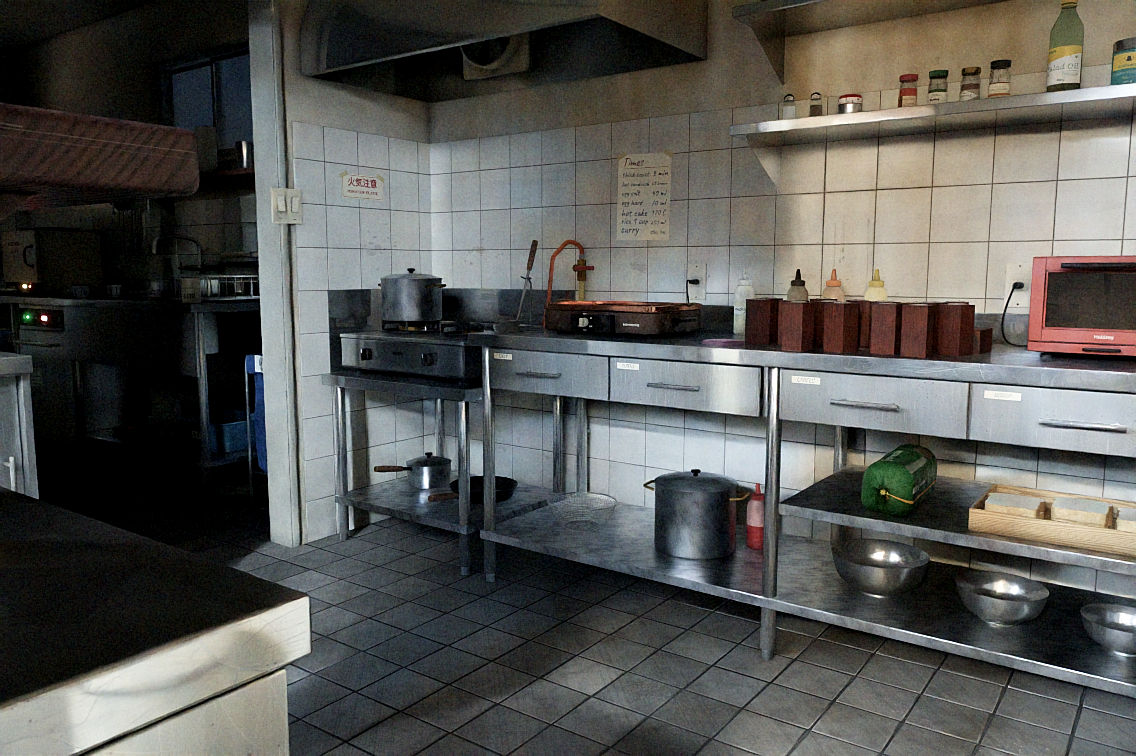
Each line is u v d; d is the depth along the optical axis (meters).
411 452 3.536
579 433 3.110
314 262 3.082
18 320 4.612
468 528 2.790
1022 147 2.254
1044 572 2.321
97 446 4.401
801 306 2.064
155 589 0.525
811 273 2.618
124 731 0.432
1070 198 2.201
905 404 1.921
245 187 4.259
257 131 2.973
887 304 1.989
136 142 0.278
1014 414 1.793
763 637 2.199
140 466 4.368
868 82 2.469
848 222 2.537
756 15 2.371
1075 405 1.727
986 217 2.320
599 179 3.033
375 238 3.301
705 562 2.443
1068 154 2.194
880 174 2.471
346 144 3.158
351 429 3.274
